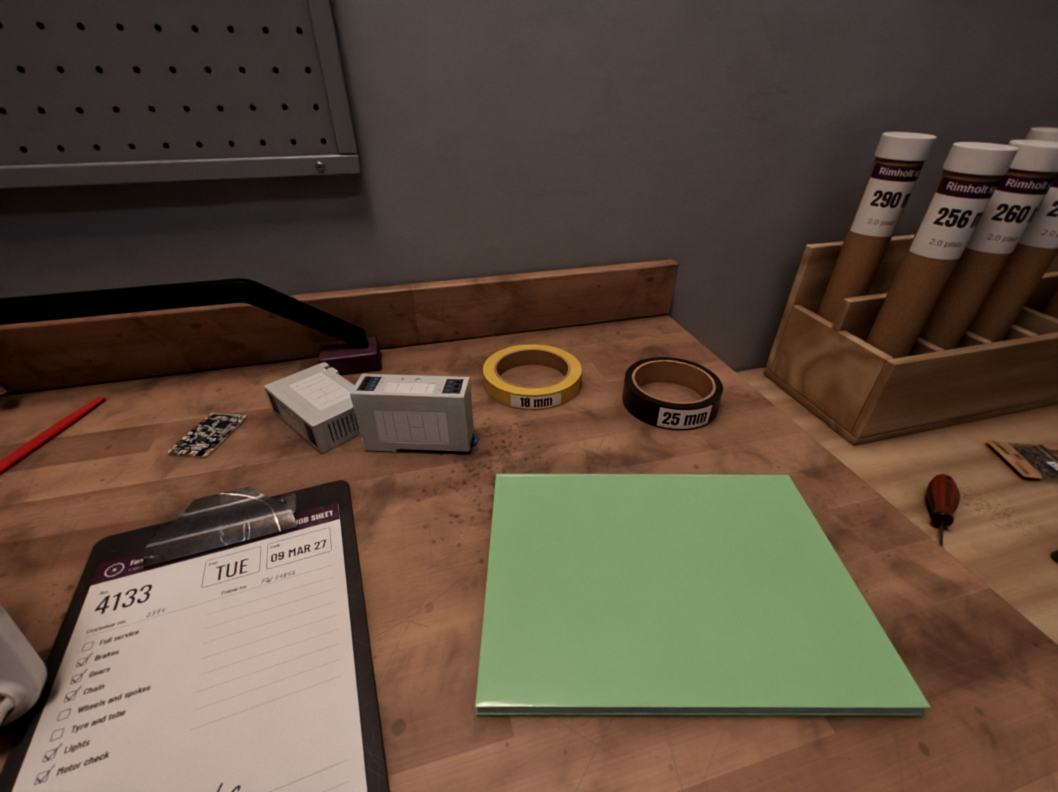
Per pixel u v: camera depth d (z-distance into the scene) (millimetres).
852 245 595
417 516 359
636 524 340
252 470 397
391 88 443
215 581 309
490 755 236
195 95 398
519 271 576
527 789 225
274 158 433
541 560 315
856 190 639
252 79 402
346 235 503
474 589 310
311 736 238
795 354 683
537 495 362
